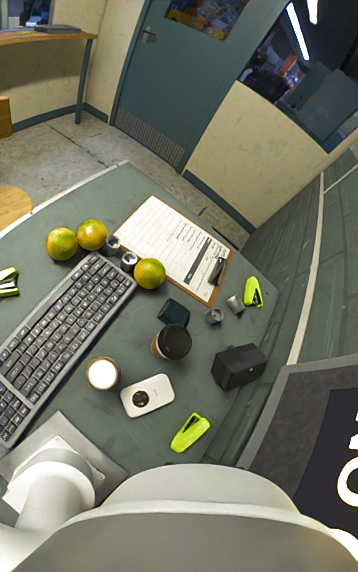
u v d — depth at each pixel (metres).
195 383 0.453
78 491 0.214
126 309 0.461
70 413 0.336
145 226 0.562
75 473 0.234
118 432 0.354
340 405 0.161
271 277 0.830
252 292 0.595
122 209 0.561
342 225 0.571
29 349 0.334
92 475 0.282
